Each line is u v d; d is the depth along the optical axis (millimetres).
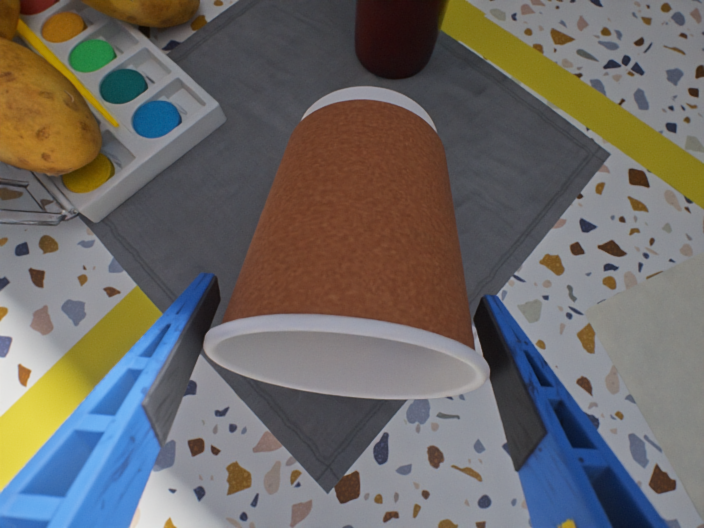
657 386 220
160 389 81
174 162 250
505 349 96
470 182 252
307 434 208
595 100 274
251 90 267
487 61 281
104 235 236
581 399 217
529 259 240
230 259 233
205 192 245
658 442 212
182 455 204
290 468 204
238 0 290
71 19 263
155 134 238
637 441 212
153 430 80
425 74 275
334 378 144
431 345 79
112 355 217
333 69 274
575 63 283
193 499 199
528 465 82
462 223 244
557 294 234
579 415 79
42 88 181
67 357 216
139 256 233
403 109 121
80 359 216
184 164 250
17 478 60
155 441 82
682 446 211
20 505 56
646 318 231
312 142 115
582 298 234
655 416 215
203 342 106
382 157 106
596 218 249
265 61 275
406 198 100
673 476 207
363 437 208
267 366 134
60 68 245
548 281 236
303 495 201
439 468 206
